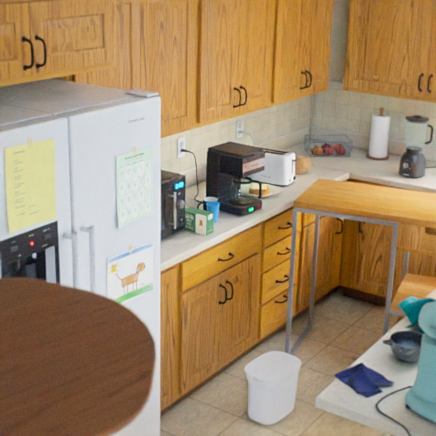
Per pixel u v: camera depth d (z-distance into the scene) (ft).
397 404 8.806
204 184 16.335
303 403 14.369
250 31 15.007
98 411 1.288
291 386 13.801
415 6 16.792
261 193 14.633
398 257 17.366
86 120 9.452
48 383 1.326
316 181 15.895
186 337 13.466
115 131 9.913
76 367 1.371
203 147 16.359
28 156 8.807
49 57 9.796
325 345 16.429
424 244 13.996
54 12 9.717
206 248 13.344
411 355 9.531
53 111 9.435
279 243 15.526
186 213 13.669
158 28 12.805
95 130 9.614
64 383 1.332
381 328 17.209
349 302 18.393
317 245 16.531
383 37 17.343
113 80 12.181
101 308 1.528
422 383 8.712
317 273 17.237
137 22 12.360
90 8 10.200
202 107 14.221
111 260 10.333
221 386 14.838
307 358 15.904
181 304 13.191
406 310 10.550
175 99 13.539
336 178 16.987
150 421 11.834
